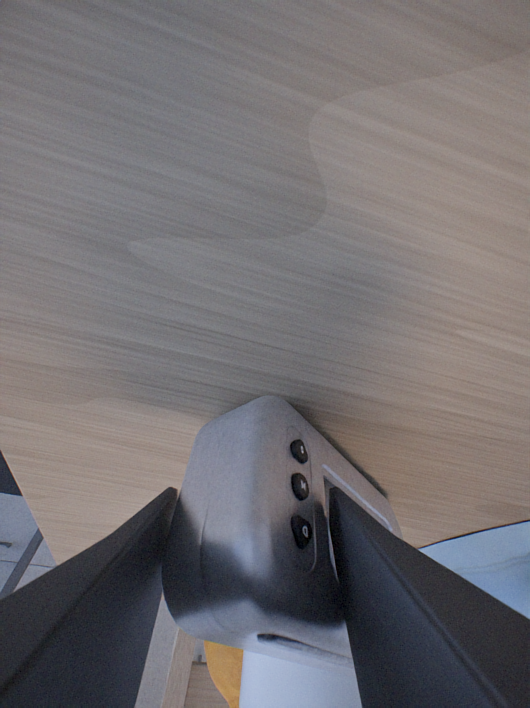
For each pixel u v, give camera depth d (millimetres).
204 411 118
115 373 107
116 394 114
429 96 57
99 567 53
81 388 113
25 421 127
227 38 53
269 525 69
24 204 72
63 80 58
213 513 74
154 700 1152
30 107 61
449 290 82
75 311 91
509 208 68
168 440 131
